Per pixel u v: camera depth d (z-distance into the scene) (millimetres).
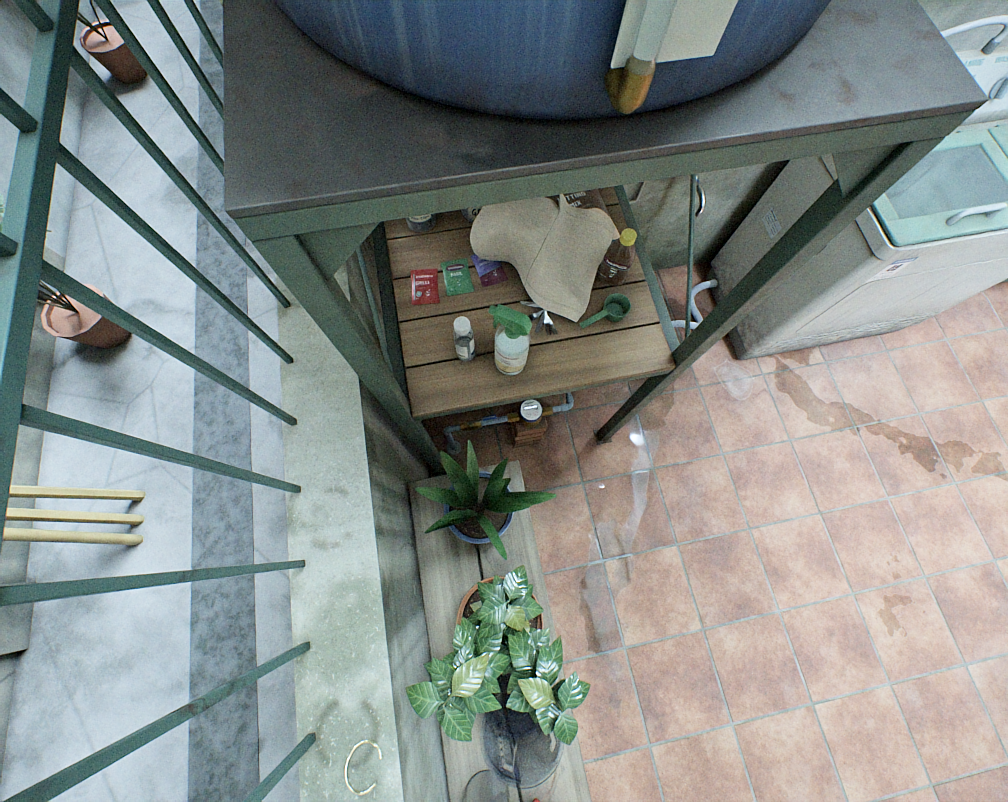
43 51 403
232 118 392
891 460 1792
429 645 1022
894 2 458
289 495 779
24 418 320
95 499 1619
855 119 407
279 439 1882
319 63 416
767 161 436
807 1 364
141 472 1828
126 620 1656
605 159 392
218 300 632
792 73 423
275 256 423
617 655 1555
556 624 1582
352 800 645
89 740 1538
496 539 846
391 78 385
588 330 1059
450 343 1042
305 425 819
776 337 1640
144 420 1897
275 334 2035
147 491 1805
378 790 649
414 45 349
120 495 1697
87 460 1840
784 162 1540
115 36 2375
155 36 2629
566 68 344
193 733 1546
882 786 1449
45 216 364
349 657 702
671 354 1044
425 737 857
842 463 1784
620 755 1463
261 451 1865
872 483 1761
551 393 1040
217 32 2643
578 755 959
